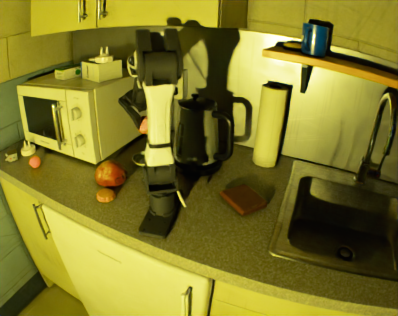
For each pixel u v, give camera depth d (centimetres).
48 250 106.3
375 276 51.8
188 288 63.9
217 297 68.7
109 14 76.0
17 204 101.2
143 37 54.0
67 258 89.9
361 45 75.8
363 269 54.5
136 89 85.0
